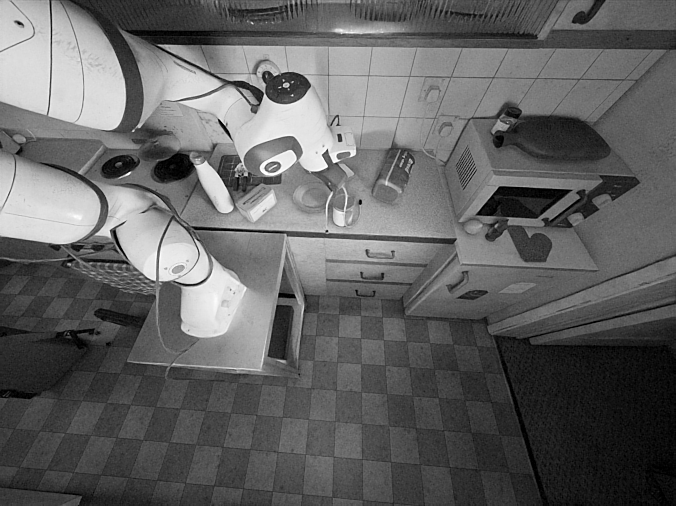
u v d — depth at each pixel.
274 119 0.363
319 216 0.914
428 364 1.441
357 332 1.546
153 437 1.270
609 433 1.258
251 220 0.880
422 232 0.868
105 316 1.365
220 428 1.287
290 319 1.372
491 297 1.174
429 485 1.159
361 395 1.360
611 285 0.865
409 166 0.913
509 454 1.216
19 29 0.181
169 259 0.405
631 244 0.823
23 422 1.312
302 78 0.355
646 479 1.162
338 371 1.427
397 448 1.234
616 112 0.888
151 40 0.582
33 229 0.304
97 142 1.185
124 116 0.252
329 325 1.572
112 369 1.448
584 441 1.242
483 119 0.913
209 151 1.152
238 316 0.709
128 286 1.157
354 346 1.501
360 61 0.834
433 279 1.164
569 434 1.258
